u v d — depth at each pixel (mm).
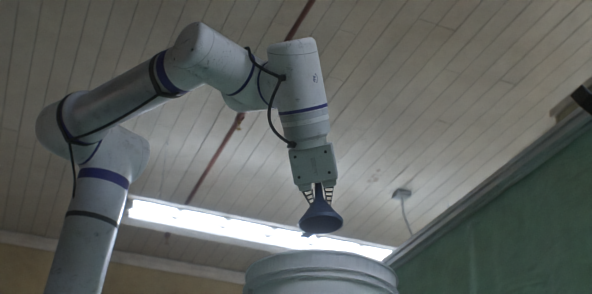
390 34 4074
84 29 4115
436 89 4476
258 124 4847
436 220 2316
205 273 6791
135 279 6555
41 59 4349
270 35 4111
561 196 1880
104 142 1969
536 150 1930
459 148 5013
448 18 3956
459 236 2289
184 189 5601
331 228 1608
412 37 4090
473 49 4159
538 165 1970
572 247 1806
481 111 4650
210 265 6775
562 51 4150
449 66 4290
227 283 6848
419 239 2388
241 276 6883
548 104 4569
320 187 1608
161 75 1615
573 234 1816
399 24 4005
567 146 1911
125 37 4163
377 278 1461
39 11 4006
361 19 3983
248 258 6620
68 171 5429
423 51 4186
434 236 2357
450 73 4344
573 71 4294
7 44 4244
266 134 4942
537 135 4856
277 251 5122
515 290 1973
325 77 4412
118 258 6563
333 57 4255
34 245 6358
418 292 2421
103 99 1758
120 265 6563
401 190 5480
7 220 6129
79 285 1856
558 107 3152
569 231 1827
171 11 3974
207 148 5108
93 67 4396
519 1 3833
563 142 1879
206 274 6794
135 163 2028
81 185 1957
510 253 2026
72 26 4097
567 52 4156
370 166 5248
